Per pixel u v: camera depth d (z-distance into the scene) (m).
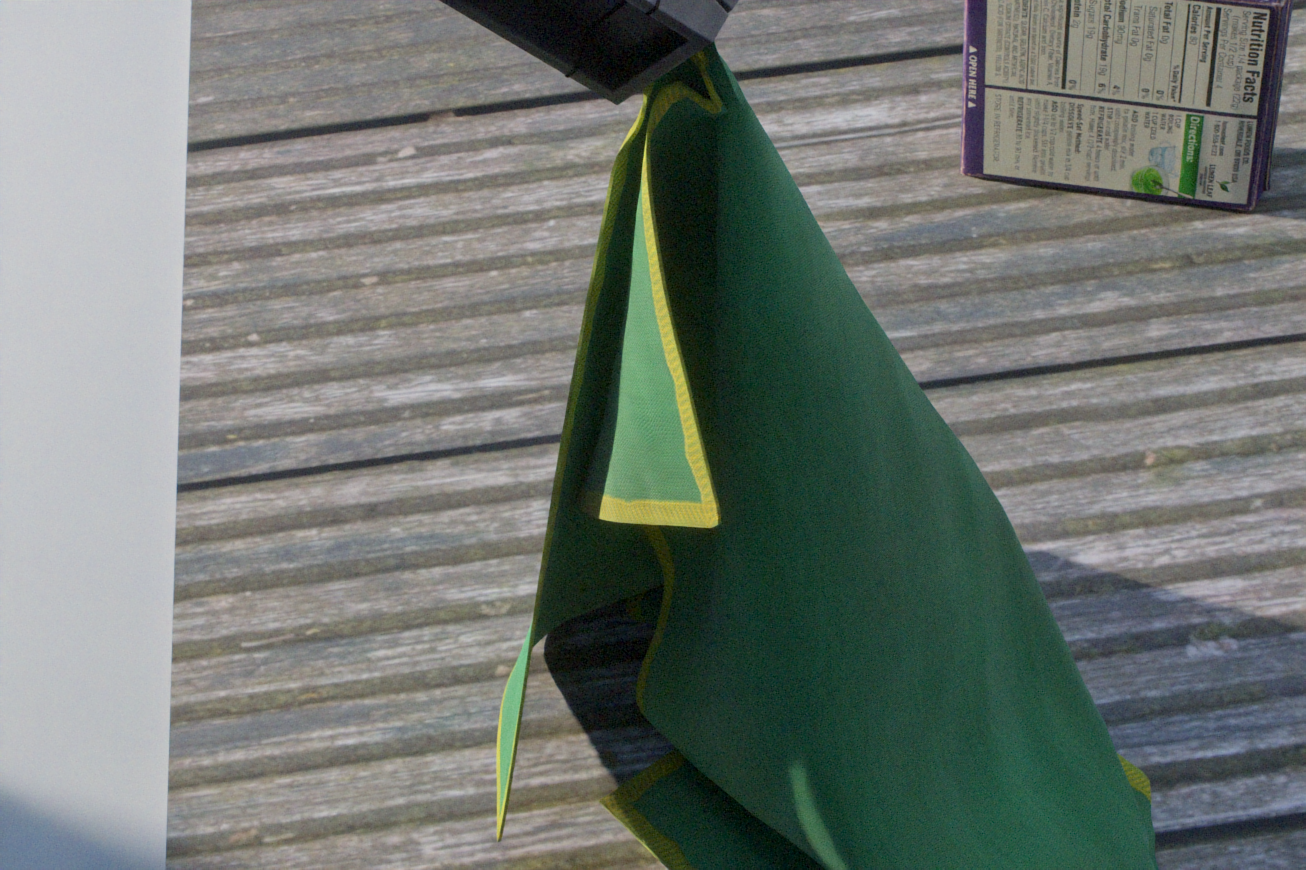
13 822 0.562
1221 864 0.524
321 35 0.784
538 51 0.413
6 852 0.556
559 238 0.698
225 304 0.688
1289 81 0.725
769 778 0.489
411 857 0.542
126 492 0.640
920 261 0.678
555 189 0.715
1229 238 0.675
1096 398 0.633
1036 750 0.524
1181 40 0.648
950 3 0.769
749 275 0.438
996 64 0.672
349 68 0.769
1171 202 0.688
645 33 0.417
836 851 0.486
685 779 0.551
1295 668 0.562
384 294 0.686
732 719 0.495
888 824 0.487
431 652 0.587
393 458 0.637
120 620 0.606
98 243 0.718
